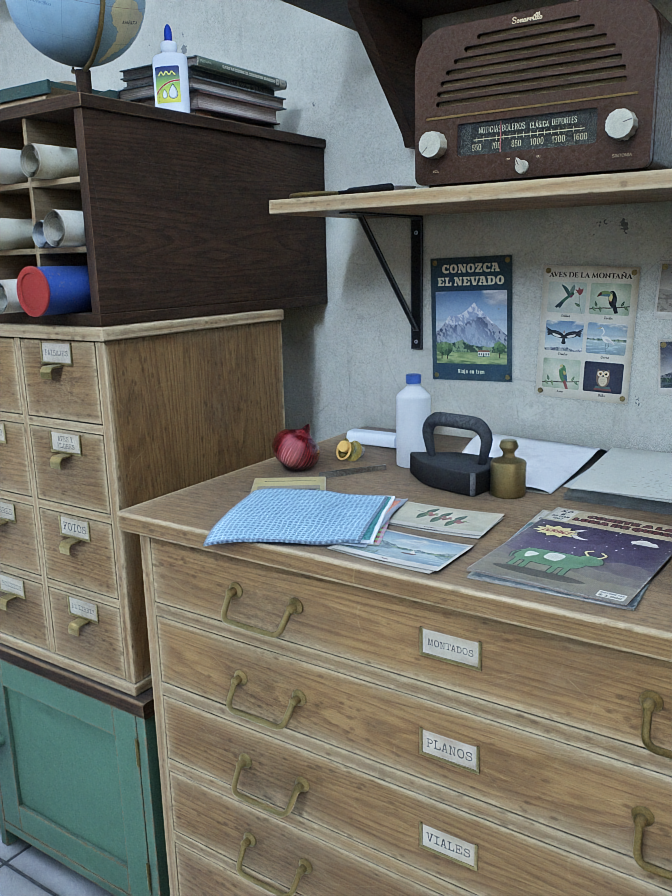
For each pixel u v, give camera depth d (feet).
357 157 5.180
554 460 4.252
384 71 4.475
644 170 3.599
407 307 4.999
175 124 4.188
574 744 2.745
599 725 2.679
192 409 4.473
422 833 3.198
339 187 5.300
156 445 4.273
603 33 3.465
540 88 3.674
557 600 2.675
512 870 2.997
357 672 3.221
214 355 4.575
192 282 4.417
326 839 3.517
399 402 4.350
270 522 3.433
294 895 3.711
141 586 4.294
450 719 3.014
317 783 3.477
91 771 4.739
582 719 2.709
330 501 3.709
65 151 3.919
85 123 3.725
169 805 4.107
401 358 5.303
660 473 3.925
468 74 3.824
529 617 2.667
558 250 4.586
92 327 3.908
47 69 6.604
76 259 4.291
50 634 4.684
